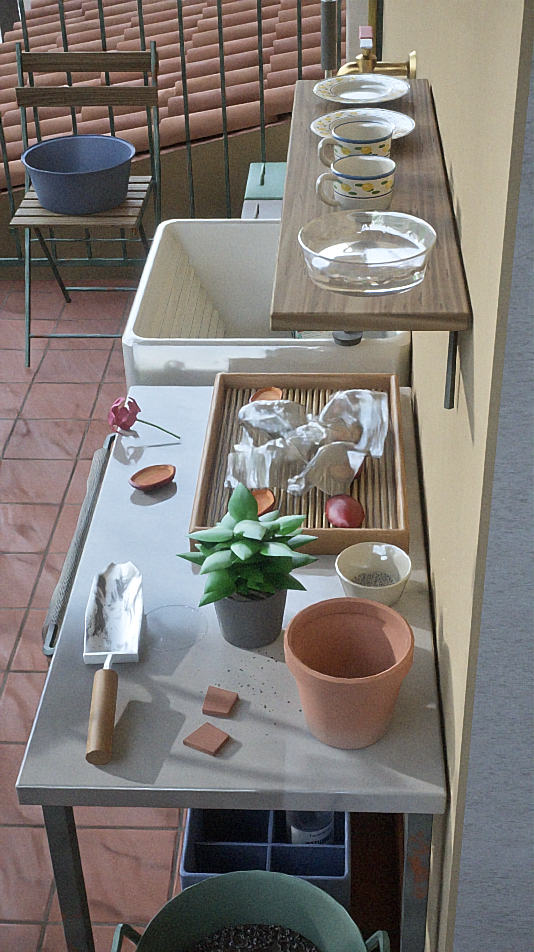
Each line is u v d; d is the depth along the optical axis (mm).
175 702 1339
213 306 2426
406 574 1446
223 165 3955
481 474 981
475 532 1021
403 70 1924
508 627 1052
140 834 2233
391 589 1433
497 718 1110
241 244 2352
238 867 2076
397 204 1248
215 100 4099
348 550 1487
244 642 1399
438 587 1398
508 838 1195
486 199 963
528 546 1004
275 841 2176
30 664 2611
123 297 4053
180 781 1247
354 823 2242
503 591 1031
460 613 1143
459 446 1163
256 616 1371
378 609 1291
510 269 873
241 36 4750
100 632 1418
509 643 1061
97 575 1475
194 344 1937
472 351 1055
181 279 2280
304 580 1506
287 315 1056
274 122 3906
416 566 1523
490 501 982
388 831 2225
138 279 4188
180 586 1502
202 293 2383
